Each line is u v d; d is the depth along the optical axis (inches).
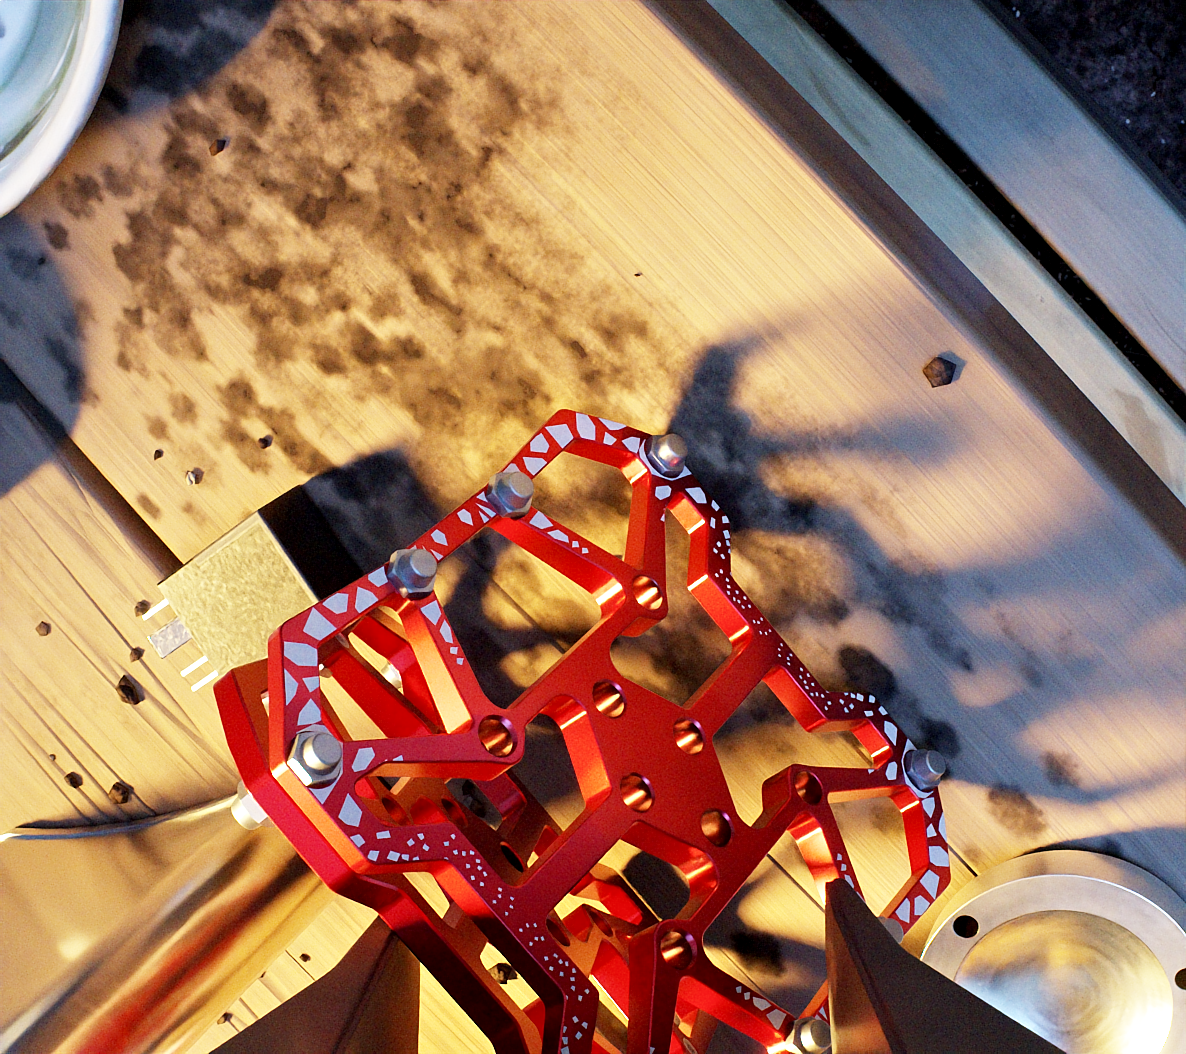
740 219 11.53
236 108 12.37
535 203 11.93
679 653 12.45
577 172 11.78
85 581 13.91
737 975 13.06
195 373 13.08
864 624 12.01
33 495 13.85
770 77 11.94
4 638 14.34
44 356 13.47
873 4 31.61
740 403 11.87
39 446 13.72
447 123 11.93
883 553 11.84
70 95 11.69
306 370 12.79
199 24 12.28
